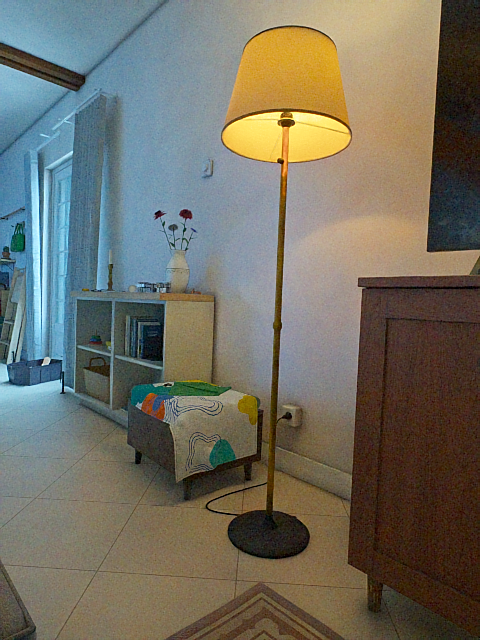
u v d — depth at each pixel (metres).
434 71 1.456
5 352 5.051
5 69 3.619
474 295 0.858
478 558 0.861
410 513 0.967
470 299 0.864
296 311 1.917
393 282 0.966
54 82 3.669
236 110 1.243
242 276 2.185
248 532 1.387
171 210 2.676
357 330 1.683
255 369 2.115
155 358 2.454
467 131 1.069
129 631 0.987
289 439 1.950
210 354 2.338
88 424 2.575
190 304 2.225
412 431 0.963
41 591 1.109
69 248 3.520
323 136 1.492
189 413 1.601
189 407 1.617
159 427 1.750
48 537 1.357
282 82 1.176
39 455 2.047
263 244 2.071
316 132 1.507
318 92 1.184
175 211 2.643
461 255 1.393
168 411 1.686
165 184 2.728
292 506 1.631
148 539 1.368
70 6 2.799
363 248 1.662
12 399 3.110
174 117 2.648
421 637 1.004
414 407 0.959
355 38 1.686
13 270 5.373
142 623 1.013
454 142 1.092
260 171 2.085
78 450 2.134
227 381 2.276
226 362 2.282
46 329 4.599
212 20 2.363
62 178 4.355
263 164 2.070
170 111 2.682
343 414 1.733
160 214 2.261
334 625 1.031
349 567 1.263
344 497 1.714
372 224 1.633
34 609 1.045
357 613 1.074
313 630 0.999
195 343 2.263
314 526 1.490
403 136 1.539
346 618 1.056
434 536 0.927
